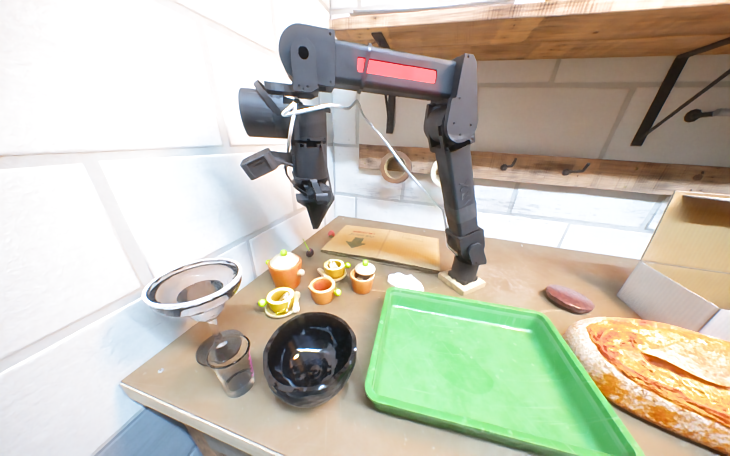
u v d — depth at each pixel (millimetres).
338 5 695
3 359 231
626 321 350
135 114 299
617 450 250
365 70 301
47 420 266
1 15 201
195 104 370
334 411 293
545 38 494
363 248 681
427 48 583
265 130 308
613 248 754
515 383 335
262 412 288
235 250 496
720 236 459
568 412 303
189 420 292
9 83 210
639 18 400
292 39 268
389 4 661
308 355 344
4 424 237
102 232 287
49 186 241
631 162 636
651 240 489
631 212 701
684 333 315
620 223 720
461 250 483
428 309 463
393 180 778
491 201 802
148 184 325
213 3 371
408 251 679
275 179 587
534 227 796
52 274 253
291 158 351
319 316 350
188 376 325
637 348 304
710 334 383
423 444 266
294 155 342
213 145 410
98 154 273
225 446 360
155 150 328
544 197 750
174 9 323
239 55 431
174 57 331
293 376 313
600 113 629
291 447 258
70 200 257
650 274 480
